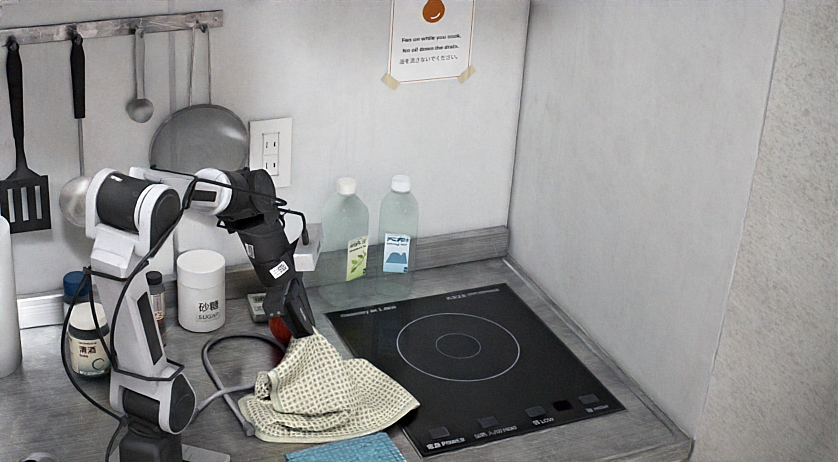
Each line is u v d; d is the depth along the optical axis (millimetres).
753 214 1473
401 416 1654
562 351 1835
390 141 1961
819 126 1337
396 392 1706
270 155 1885
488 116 2008
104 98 1758
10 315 1704
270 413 1641
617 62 1727
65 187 1762
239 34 1793
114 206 1319
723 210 1523
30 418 1636
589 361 1817
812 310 1378
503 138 2037
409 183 1918
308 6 1814
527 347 1844
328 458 1574
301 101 1875
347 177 1902
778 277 1436
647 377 1733
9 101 1708
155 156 1796
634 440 1633
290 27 1817
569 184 1898
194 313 1848
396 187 1917
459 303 1962
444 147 2002
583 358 1825
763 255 1461
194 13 1749
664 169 1643
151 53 1756
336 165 1943
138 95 1747
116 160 1805
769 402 1471
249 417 1651
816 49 1327
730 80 1480
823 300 1358
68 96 1737
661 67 1622
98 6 1699
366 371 1752
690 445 1632
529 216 2038
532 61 1968
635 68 1684
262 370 1774
